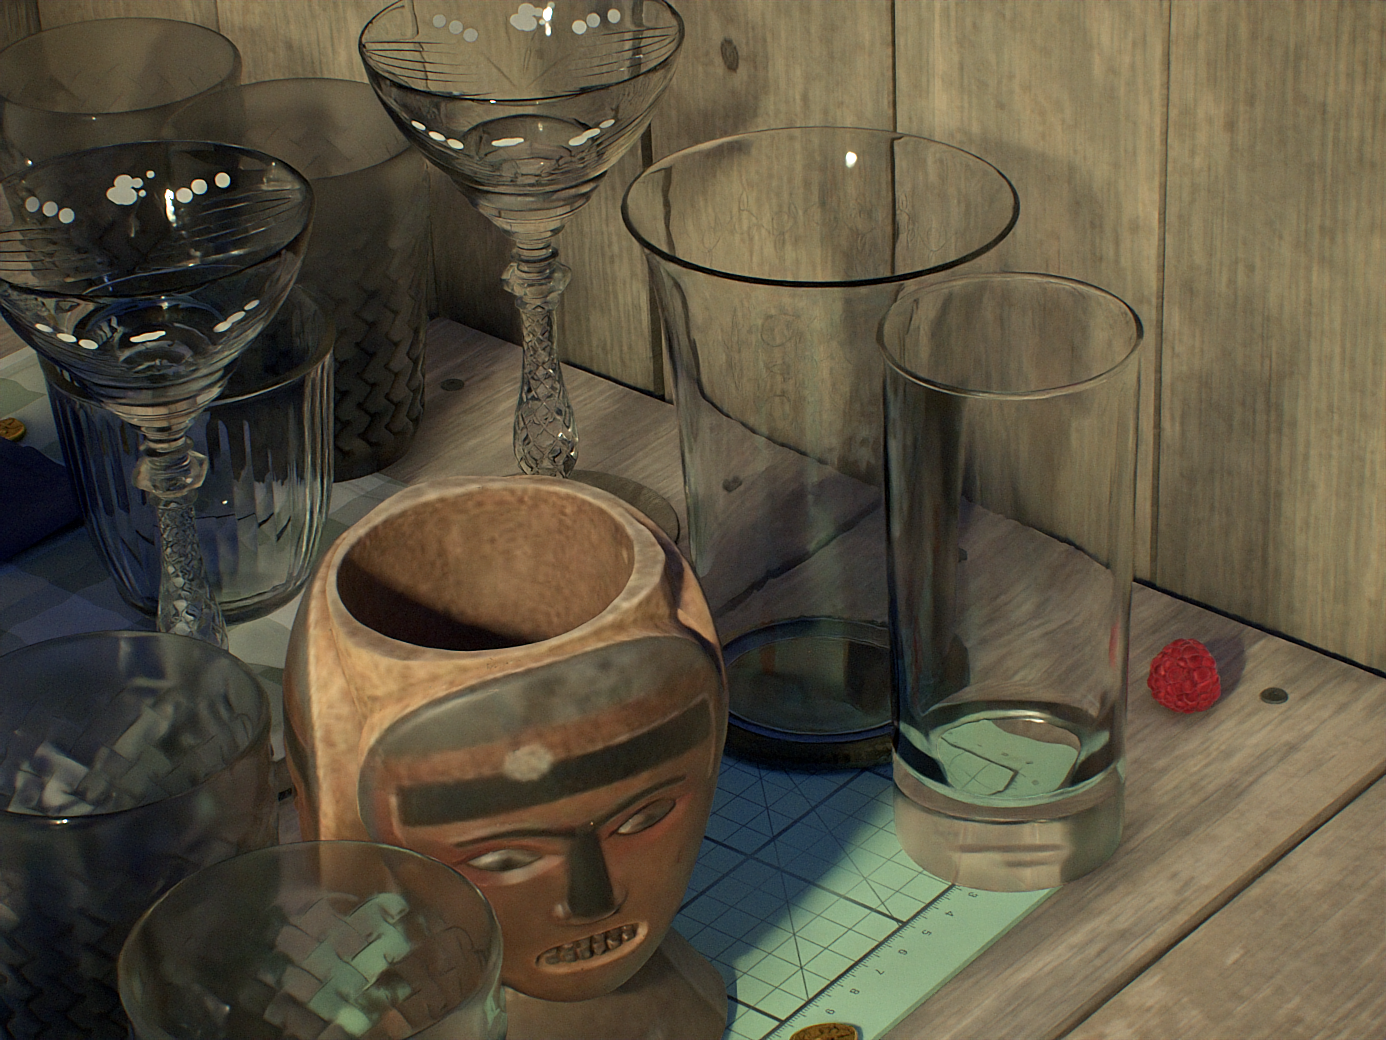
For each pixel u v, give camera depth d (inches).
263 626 44.10
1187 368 42.87
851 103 44.61
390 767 33.52
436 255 50.79
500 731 33.29
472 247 50.23
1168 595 43.91
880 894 39.07
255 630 44.03
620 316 48.86
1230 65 40.68
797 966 38.10
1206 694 41.49
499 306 50.37
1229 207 41.50
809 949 38.33
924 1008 37.59
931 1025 37.36
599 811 33.88
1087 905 38.92
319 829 34.66
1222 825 40.01
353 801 34.28
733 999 37.69
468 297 50.72
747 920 38.79
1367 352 41.07
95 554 45.64
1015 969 38.07
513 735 33.31
